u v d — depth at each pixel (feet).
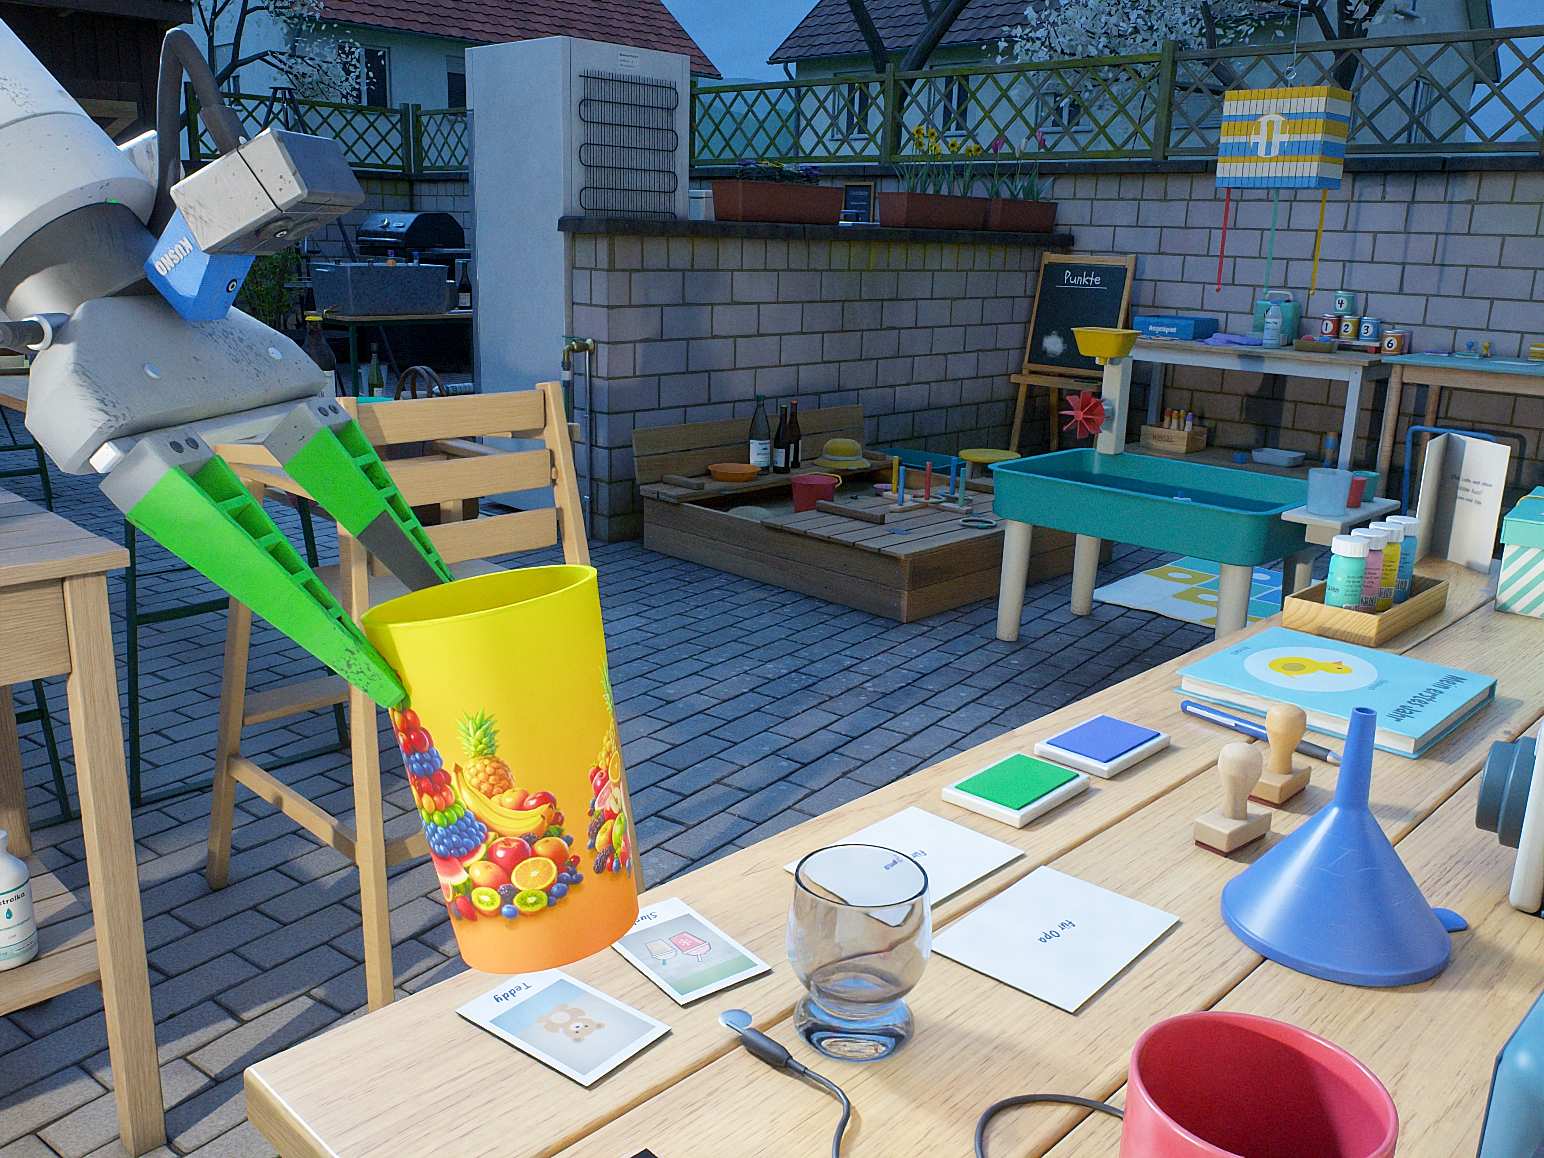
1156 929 2.242
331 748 9.115
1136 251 20.458
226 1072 5.659
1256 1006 2.035
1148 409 20.452
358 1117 1.720
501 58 15.325
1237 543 10.223
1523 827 2.326
